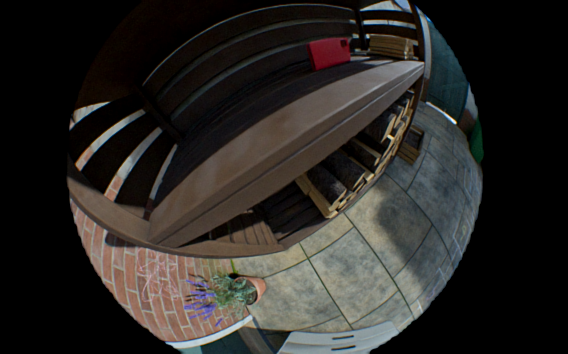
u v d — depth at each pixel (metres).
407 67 0.124
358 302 0.310
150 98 0.255
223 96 0.413
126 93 0.154
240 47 0.308
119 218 0.068
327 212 0.616
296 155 0.124
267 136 0.126
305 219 0.811
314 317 0.347
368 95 0.112
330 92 0.141
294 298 0.514
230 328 0.237
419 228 0.382
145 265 0.217
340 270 0.549
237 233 0.454
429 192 0.451
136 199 0.138
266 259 0.805
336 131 0.129
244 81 0.410
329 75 0.194
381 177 0.815
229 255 0.288
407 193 0.602
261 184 0.130
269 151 0.108
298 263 0.707
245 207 0.146
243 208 0.146
